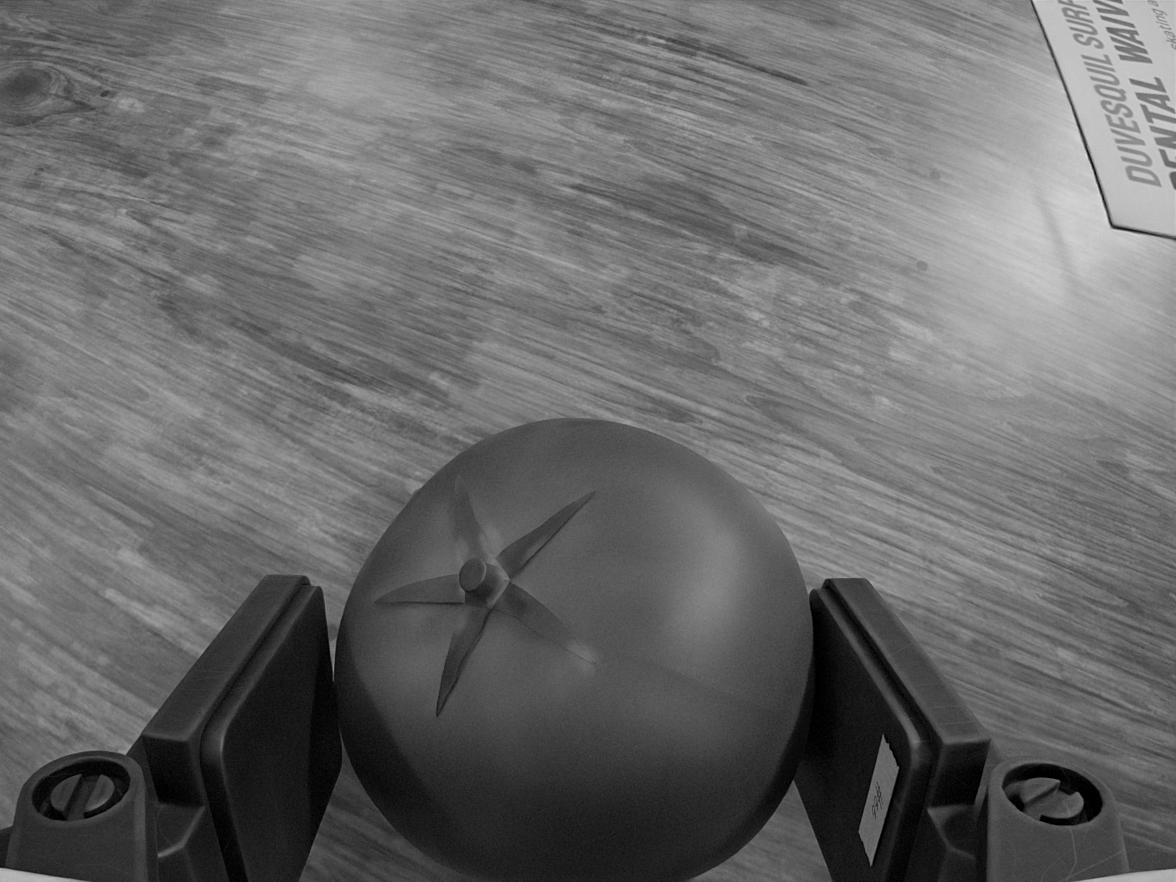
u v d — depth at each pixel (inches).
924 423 6.36
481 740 3.34
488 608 3.63
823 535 5.94
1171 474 6.18
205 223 7.21
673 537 3.59
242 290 6.86
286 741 3.51
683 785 3.17
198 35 8.52
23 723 5.17
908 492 6.09
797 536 5.93
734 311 6.80
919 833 2.88
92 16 8.85
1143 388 6.54
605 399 6.41
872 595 3.95
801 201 7.36
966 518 6.00
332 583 5.73
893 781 2.95
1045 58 8.55
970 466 6.19
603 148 7.61
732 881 4.89
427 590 3.78
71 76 8.30
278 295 6.83
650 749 3.14
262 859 3.09
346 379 6.47
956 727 2.83
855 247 7.13
